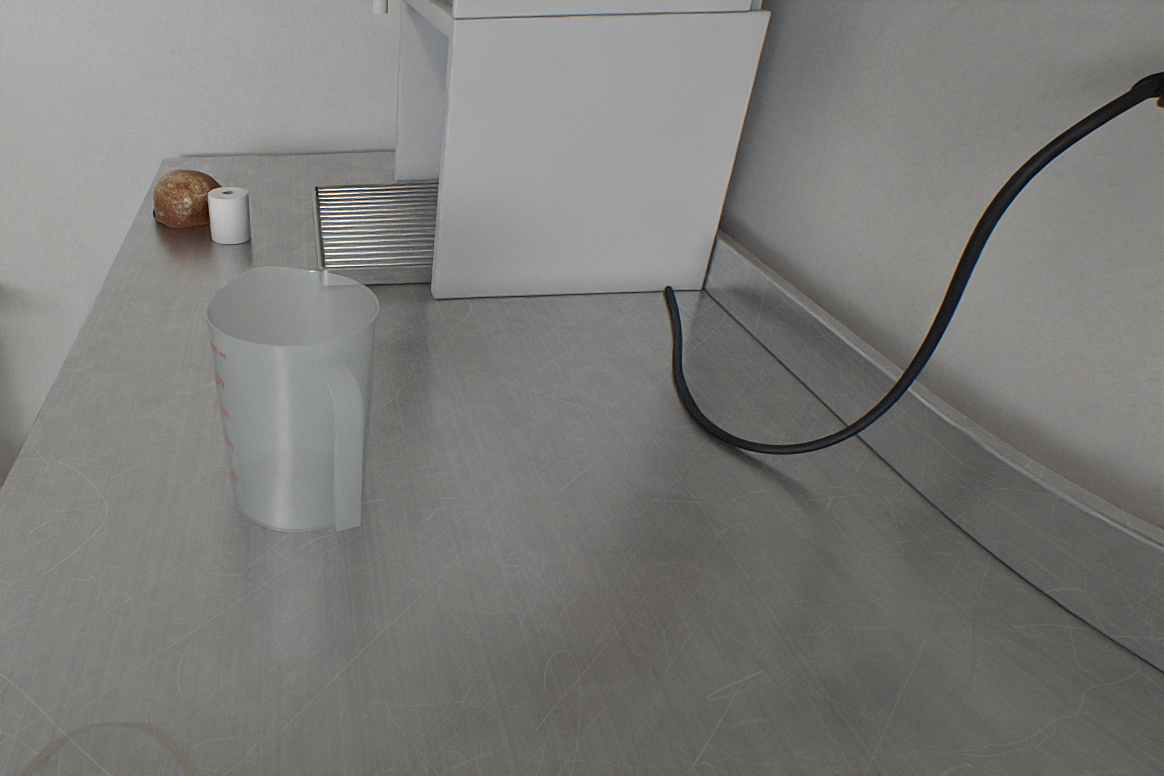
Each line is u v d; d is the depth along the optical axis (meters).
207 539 0.526
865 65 0.679
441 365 0.716
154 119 1.347
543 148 0.755
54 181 1.399
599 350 0.733
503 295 0.834
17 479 0.588
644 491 0.560
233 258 0.947
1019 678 0.428
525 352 0.733
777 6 0.798
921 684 0.421
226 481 0.578
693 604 0.470
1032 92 0.546
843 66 0.705
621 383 0.683
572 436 0.618
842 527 0.523
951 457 0.523
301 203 1.115
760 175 0.837
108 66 1.303
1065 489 0.463
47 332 1.552
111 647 0.453
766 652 0.439
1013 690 0.422
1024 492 0.478
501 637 0.452
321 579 0.493
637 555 0.506
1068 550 0.461
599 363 0.713
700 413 0.628
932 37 0.615
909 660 0.434
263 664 0.440
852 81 0.694
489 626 0.459
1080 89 0.523
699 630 0.454
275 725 0.408
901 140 0.641
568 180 0.772
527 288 0.830
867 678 0.424
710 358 0.716
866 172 0.680
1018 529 0.483
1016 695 0.419
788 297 0.690
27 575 0.503
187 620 0.468
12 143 1.364
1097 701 0.421
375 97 1.336
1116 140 0.506
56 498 0.567
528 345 0.744
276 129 1.359
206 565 0.506
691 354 0.723
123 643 0.455
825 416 0.633
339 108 1.343
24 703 0.423
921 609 0.464
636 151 0.759
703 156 0.763
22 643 0.457
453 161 0.759
